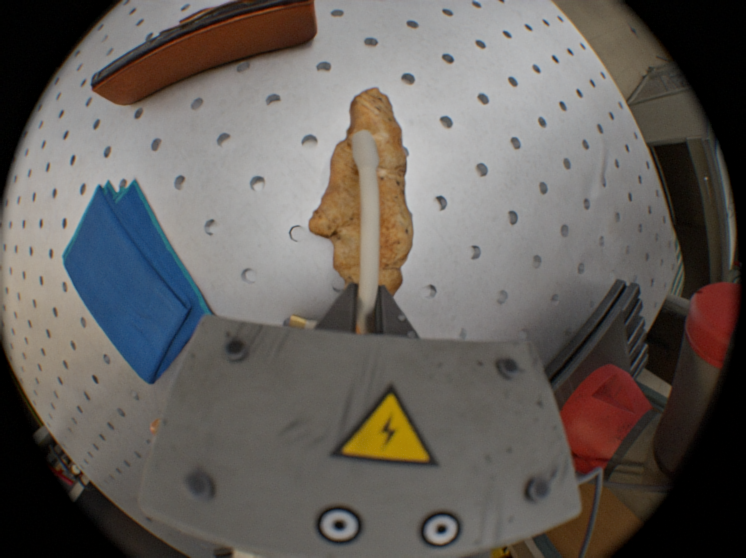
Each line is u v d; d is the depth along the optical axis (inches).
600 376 8.13
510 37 8.15
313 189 8.19
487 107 8.42
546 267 9.57
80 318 7.48
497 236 9.12
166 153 7.32
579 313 10.17
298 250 8.40
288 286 8.51
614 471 5.20
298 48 7.35
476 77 8.21
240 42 6.02
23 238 6.13
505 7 7.74
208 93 7.20
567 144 9.00
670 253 11.14
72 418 7.84
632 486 3.44
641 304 8.98
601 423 6.73
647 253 10.66
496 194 8.90
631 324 9.01
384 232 6.82
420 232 8.77
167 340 7.58
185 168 7.53
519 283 9.49
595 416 7.08
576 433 7.41
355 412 2.12
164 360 8.07
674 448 2.78
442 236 8.87
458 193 8.74
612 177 9.55
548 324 9.96
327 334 2.71
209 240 7.99
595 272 10.02
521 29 8.01
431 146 8.42
